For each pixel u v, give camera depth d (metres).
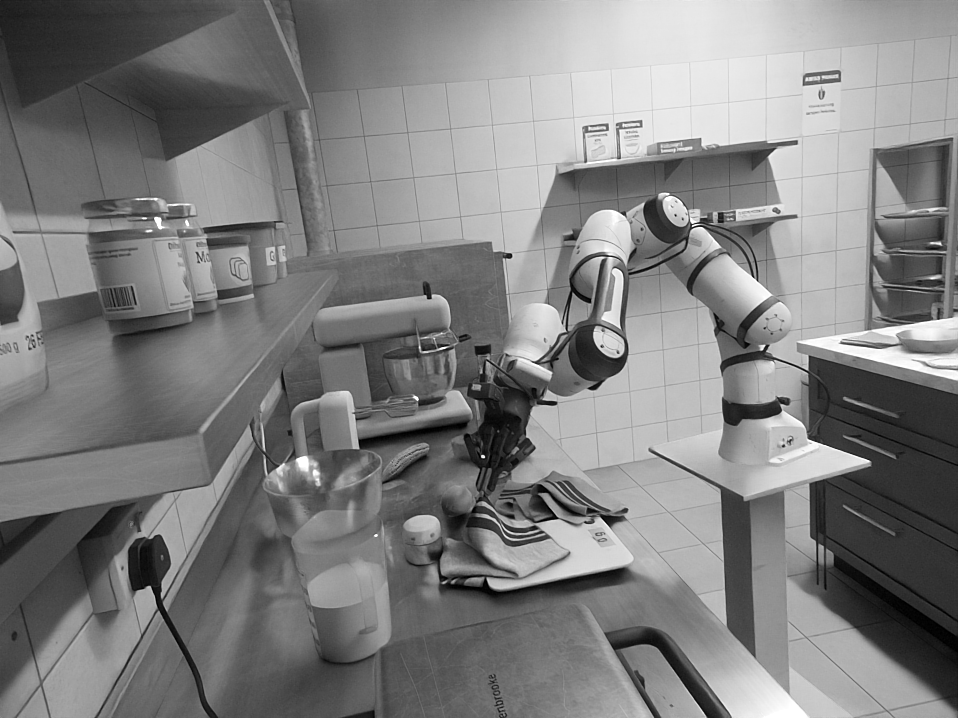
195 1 0.679
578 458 3.389
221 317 0.612
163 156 1.173
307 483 1.277
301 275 1.228
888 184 3.407
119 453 0.226
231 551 1.133
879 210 3.426
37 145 0.718
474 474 1.350
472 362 2.177
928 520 1.813
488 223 3.068
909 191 3.436
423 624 0.862
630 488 3.134
